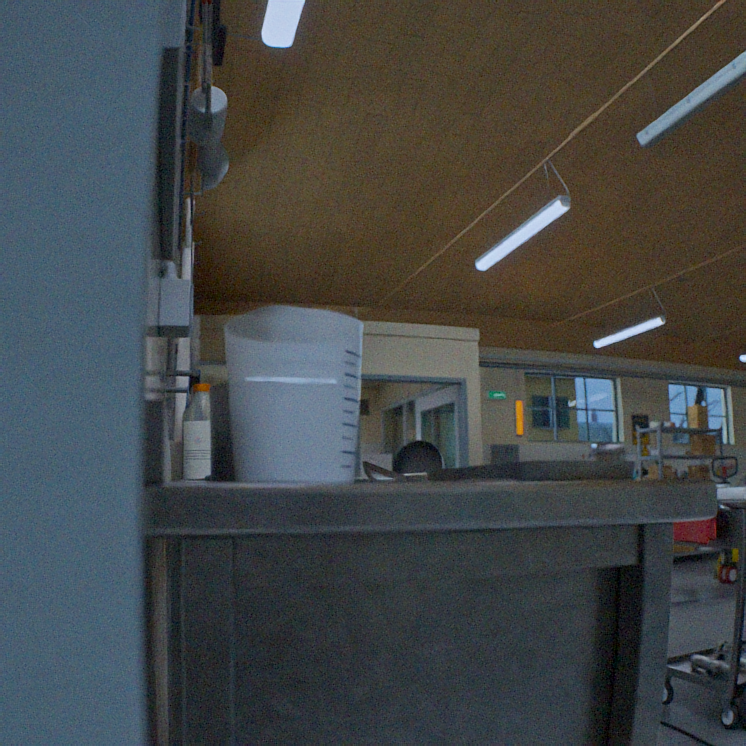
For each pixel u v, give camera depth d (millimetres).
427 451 1130
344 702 550
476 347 6645
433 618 565
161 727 1196
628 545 558
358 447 6394
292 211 8109
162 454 480
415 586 565
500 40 5291
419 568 531
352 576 523
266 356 534
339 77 6012
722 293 9492
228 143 6982
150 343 750
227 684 497
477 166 7305
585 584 587
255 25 5303
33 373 319
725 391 10855
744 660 2061
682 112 2843
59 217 326
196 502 480
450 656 564
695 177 6992
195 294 9432
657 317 7075
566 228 8328
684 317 10124
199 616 498
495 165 7266
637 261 8902
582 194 7648
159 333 1098
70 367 321
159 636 1227
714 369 10685
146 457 478
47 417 318
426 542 533
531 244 8676
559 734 573
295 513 488
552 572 583
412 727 555
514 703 569
